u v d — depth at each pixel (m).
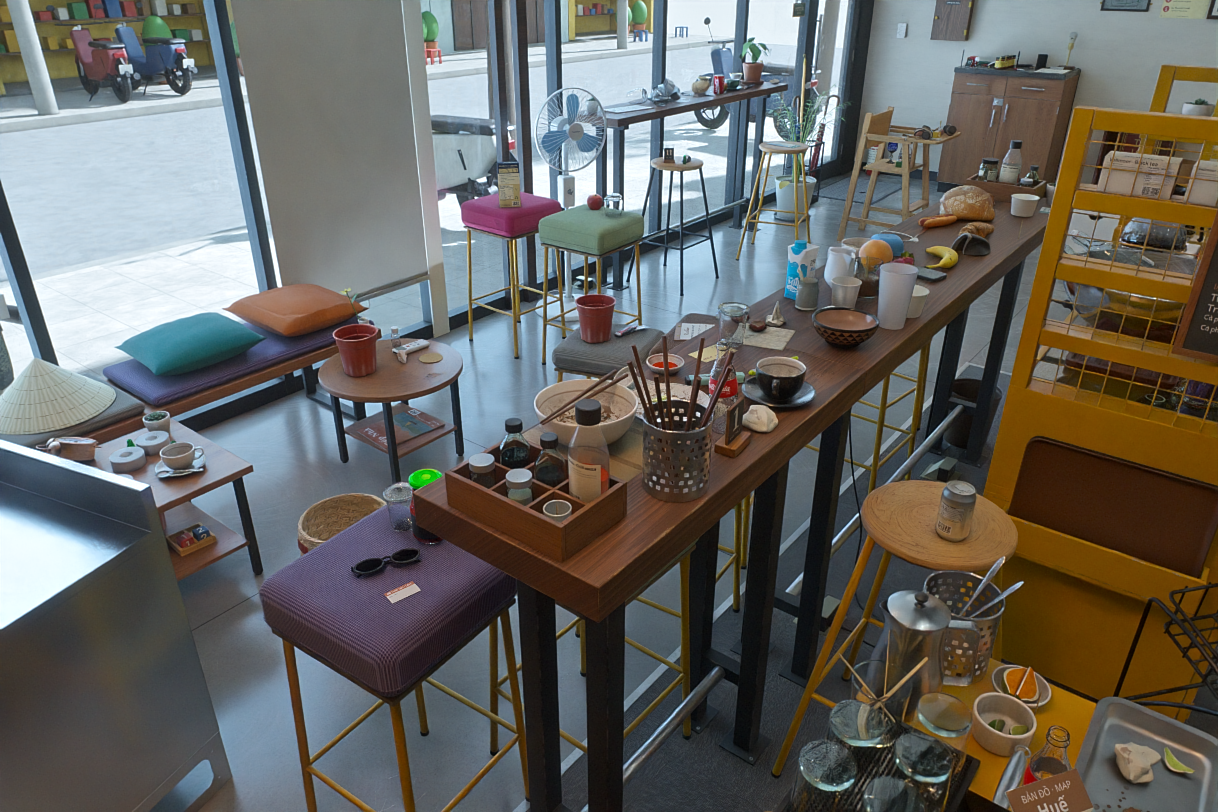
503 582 1.739
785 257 5.977
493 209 4.184
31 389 2.857
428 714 2.338
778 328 2.027
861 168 8.452
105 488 1.795
